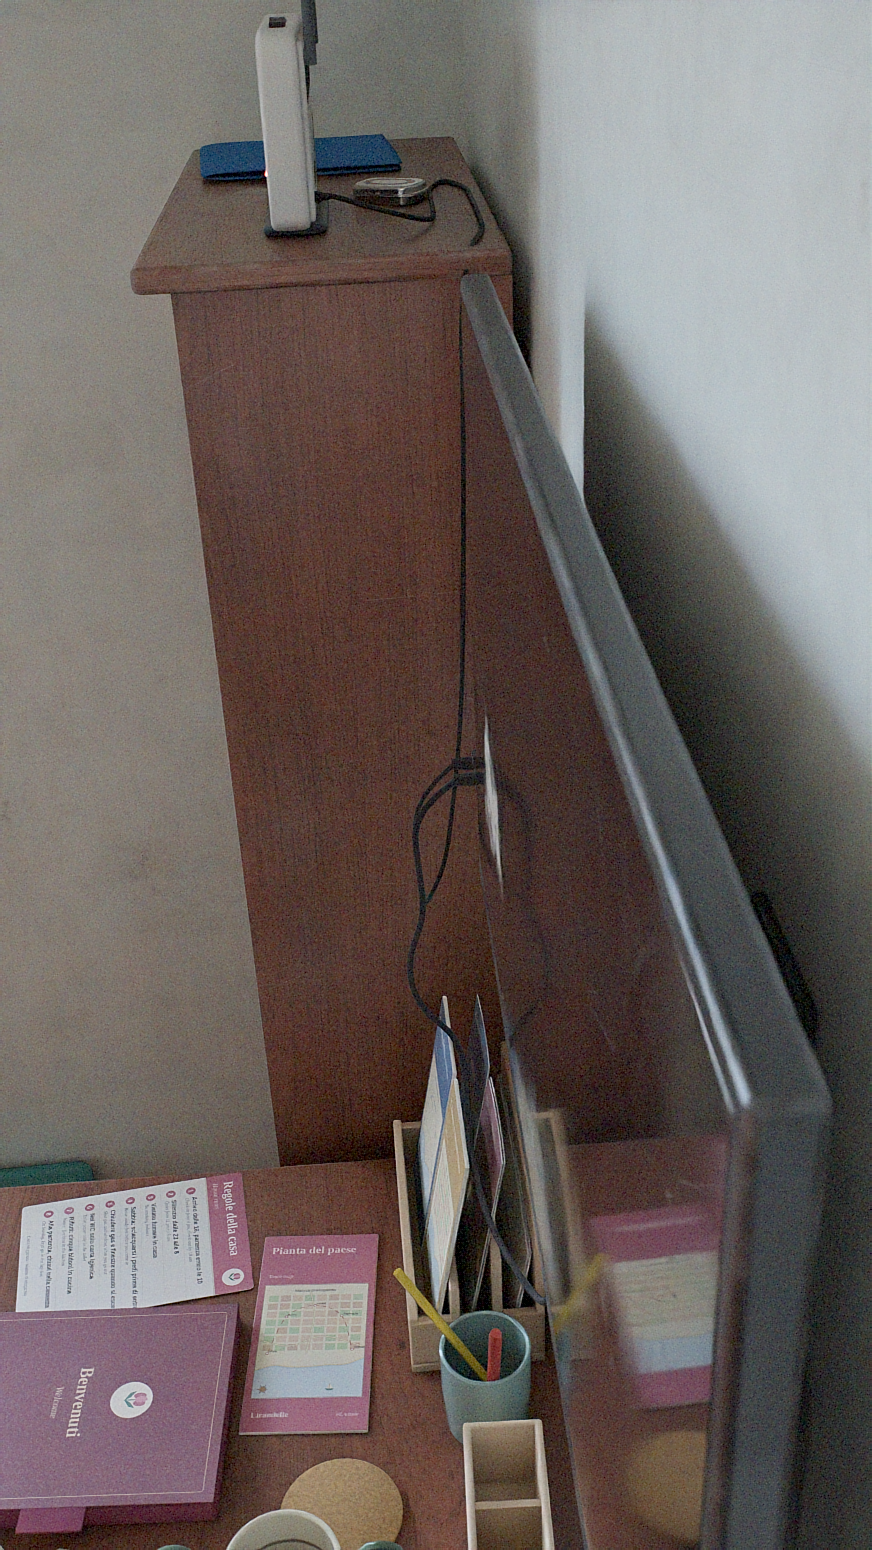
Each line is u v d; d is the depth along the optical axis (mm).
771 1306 318
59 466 1845
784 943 525
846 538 433
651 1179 409
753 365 523
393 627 1277
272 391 1172
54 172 1681
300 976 1450
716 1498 351
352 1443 1240
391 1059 1507
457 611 1273
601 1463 575
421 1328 1269
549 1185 718
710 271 576
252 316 1143
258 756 1329
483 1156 1289
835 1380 504
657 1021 382
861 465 416
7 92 1639
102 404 1811
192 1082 2333
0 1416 1247
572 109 896
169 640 1967
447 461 1209
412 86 1661
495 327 806
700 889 353
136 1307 1366
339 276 1125
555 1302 728
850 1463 493
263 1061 2321
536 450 629
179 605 1944
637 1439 471
